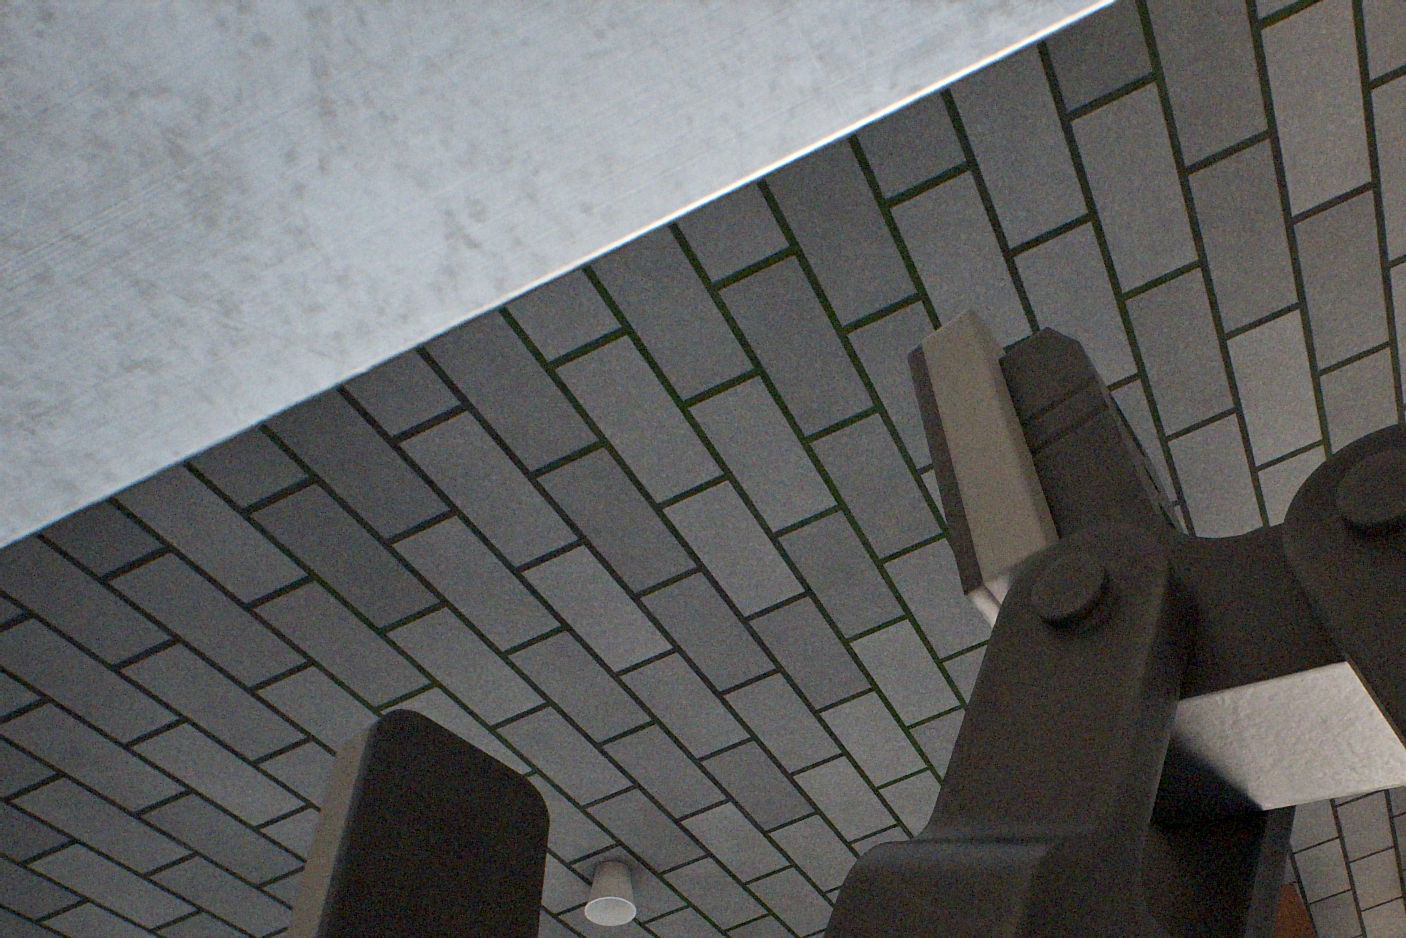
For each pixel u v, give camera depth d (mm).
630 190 312
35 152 282
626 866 1849
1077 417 88
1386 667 56
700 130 305
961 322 97
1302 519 64
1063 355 94
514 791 131
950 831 65
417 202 305
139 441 338
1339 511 60
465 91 288
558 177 307
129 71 273
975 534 81
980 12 296
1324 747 71
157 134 283
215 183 293
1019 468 82
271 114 285
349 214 304
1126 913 62
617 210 316
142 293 309
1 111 274
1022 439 89
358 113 288
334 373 334
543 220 314
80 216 293
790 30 292
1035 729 66
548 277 325
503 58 285
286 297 317
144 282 307
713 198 318
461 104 290
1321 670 64
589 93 294
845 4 290
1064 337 95
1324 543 62
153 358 322
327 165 295
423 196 304
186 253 304
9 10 261
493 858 123
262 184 295
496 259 319
